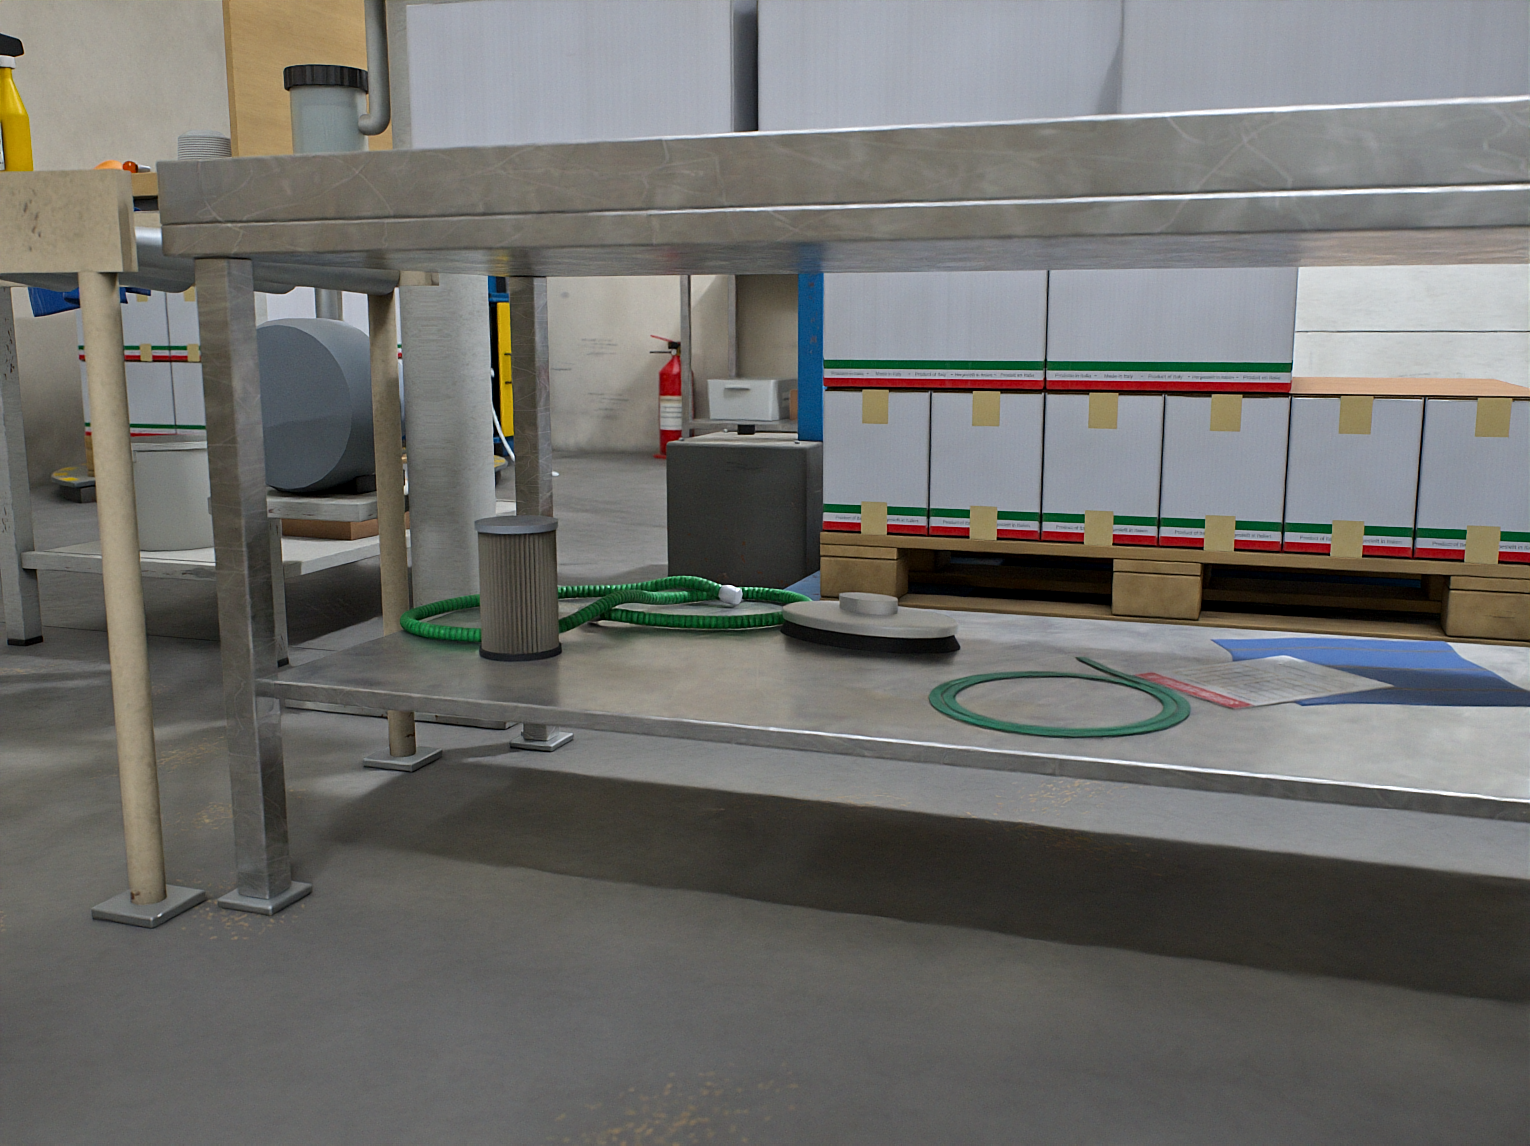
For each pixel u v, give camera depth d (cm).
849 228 117.8
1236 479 240.0
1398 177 103.9
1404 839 172.4
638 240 124.0
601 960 140.0
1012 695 144.4
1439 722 134.4
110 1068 119.8
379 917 150.2
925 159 114.8
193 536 277.9
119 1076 118.5
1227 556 242.4
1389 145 103.8
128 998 132.2
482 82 162.3
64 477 512.1
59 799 187.7
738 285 660.2
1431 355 563.2
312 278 171.9
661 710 139.0
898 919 149.5
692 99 154.6
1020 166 112.5
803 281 326.6
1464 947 142.5
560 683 149.5
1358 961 139.5
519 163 126.5
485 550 158.7
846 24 148.7
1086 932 146.2
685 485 331.5
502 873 162.2
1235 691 145.1
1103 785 192.7
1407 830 175.4
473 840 172.6
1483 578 230.0
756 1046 123.2
